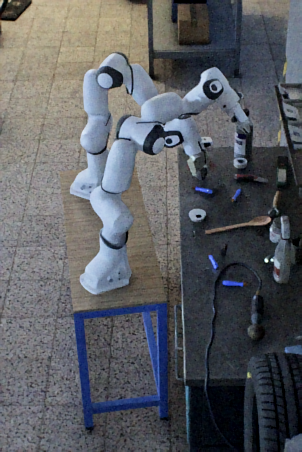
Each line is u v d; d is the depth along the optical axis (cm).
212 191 372.3
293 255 330.8
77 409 388.5
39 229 500.0
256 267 332.1
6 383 402.1
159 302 338.6
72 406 389.9
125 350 418.4
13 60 684.4
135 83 356.2
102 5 773.9
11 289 456.9
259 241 345.4
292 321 307.1
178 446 370.6
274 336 301.0
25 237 494.0
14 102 627.1
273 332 302.6
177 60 679.5
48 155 566.5
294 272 329.2
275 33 718.3
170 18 694.3
